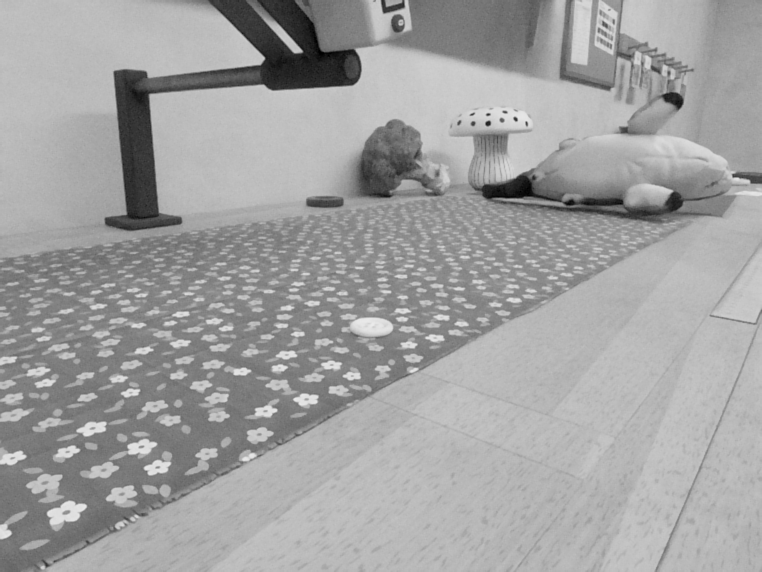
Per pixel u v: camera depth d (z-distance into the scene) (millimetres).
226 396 239
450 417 227
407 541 156
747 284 445
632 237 644
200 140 791
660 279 456
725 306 384
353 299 383
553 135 1757
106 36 664
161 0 709
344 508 170
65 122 647
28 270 450
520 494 178
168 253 521
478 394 247
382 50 1058
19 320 330
